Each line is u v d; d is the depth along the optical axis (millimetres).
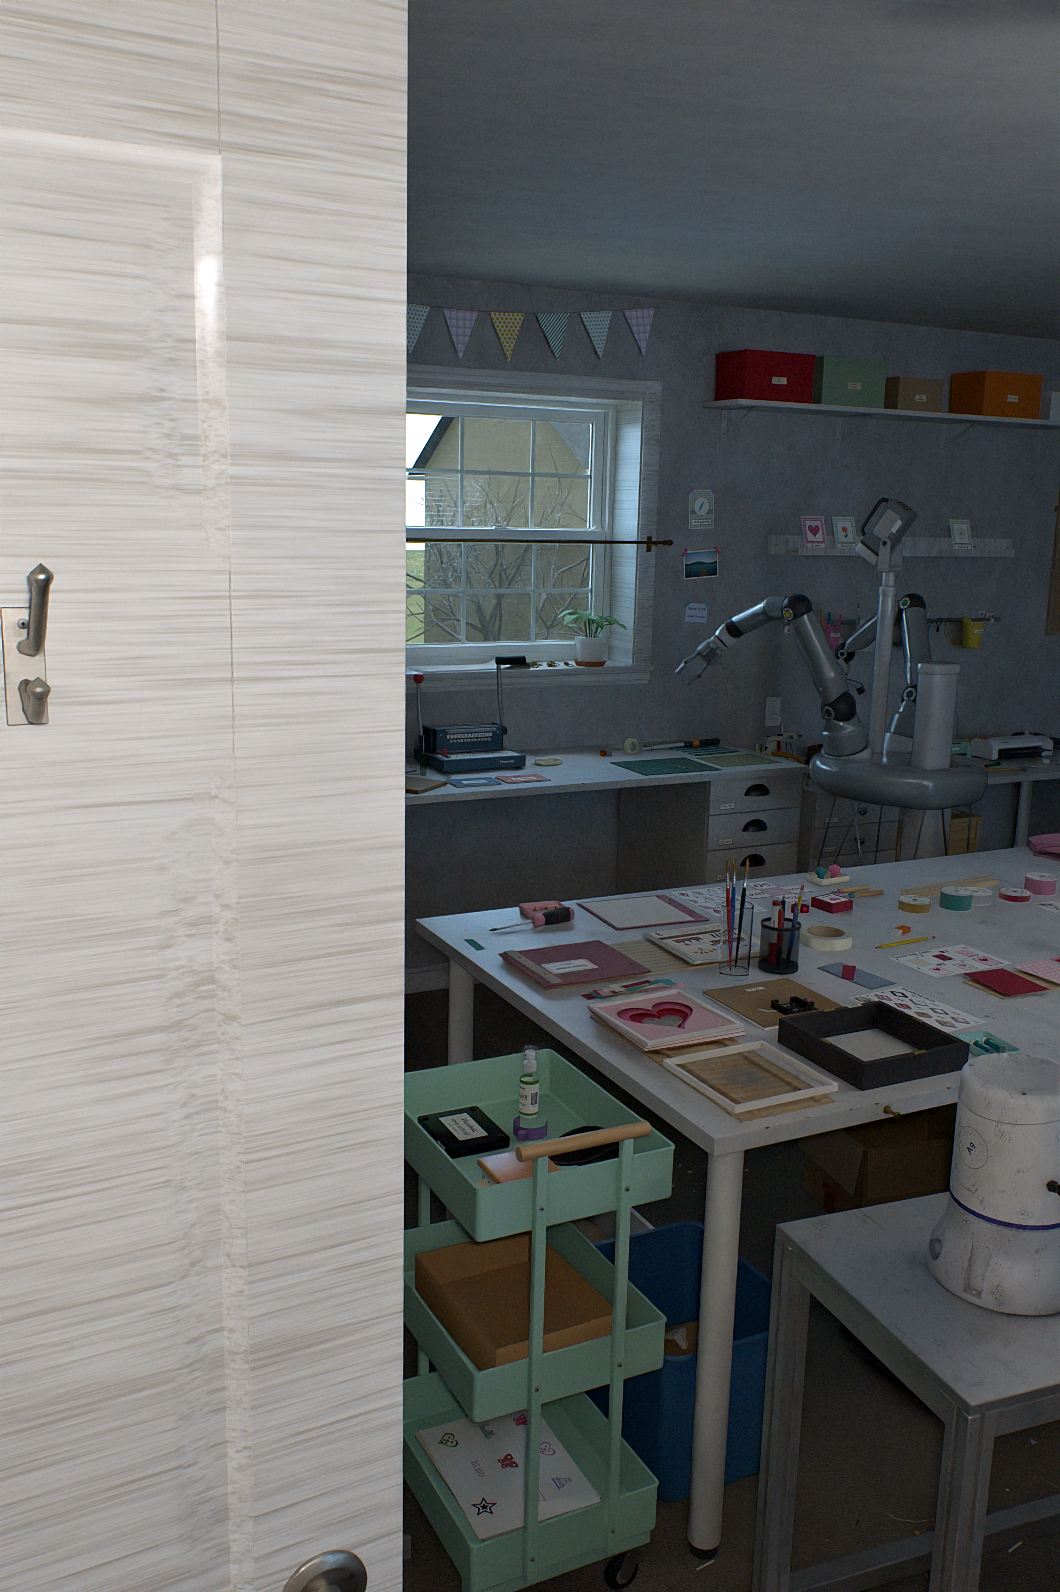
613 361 4779
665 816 4861
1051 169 2913
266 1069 874
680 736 5220
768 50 2208
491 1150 2192
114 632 775
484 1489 2255
